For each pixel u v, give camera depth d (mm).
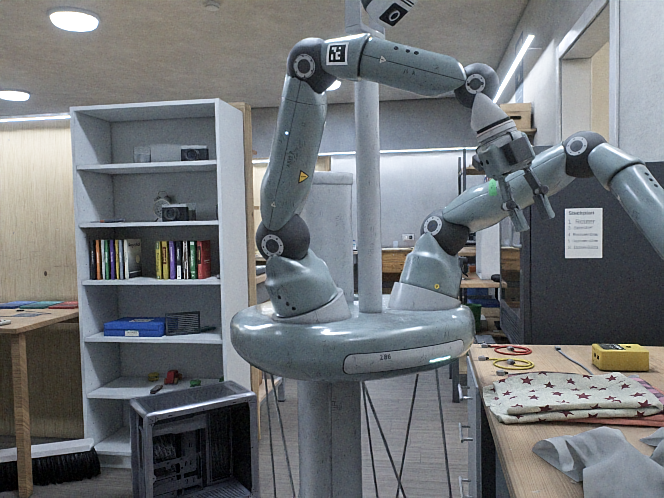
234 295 2685
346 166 7885
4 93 6627
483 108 901
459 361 3778
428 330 1111
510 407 1039
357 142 1204
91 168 2634
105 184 2882
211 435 2457
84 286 2696
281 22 4600
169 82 6488
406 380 4066
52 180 3035
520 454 902
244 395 2285
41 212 3056
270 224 1086
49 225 3052
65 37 4854
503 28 4865
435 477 2541
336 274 1392
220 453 2638
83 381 2694
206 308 2905
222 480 2464
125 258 2686
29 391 3128
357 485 1440
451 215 1254
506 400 1119
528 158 893
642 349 1359
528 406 1030
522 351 1565
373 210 1201
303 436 1410
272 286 1111
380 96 7474
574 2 2936
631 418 1017
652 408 1010
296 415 3387
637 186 1024
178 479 2384
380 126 7779
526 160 895
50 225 3051
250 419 2309
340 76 973
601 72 3543
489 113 900
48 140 3026
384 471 2613
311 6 4269
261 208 1096
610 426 1012
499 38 5137
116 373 2961
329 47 962
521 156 890
